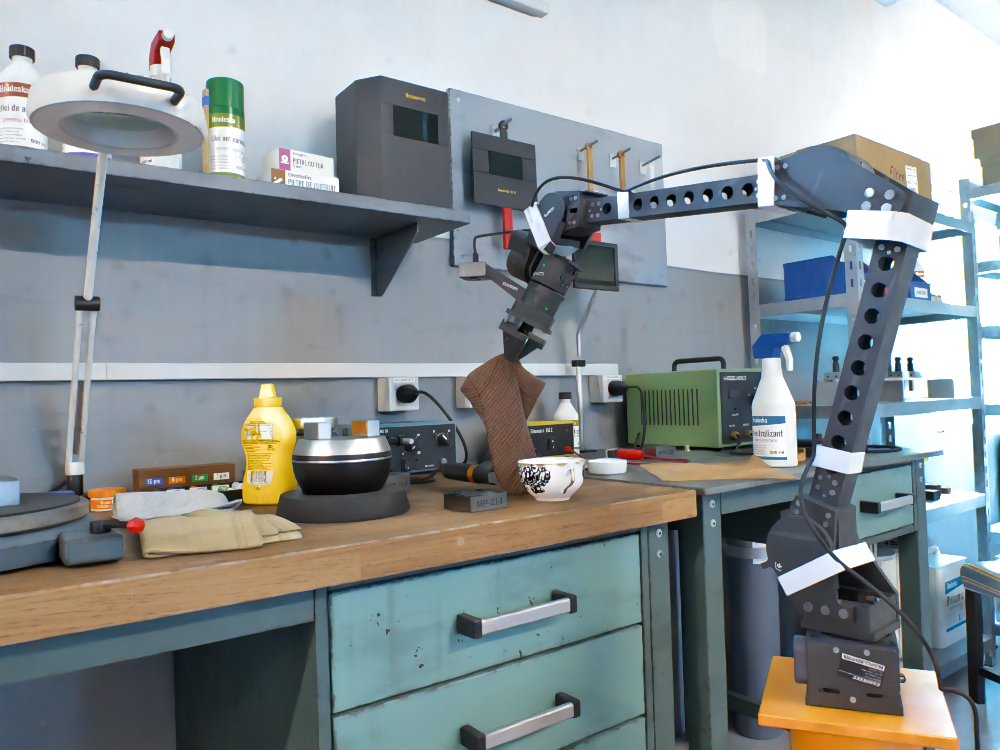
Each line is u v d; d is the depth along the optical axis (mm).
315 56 1542
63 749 1211
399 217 1423
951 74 3497
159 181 1142
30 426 1207
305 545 751
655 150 2149
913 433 3074
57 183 1129
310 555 728
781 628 2444
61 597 598
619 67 2098
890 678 714
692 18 2310
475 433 1742
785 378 2521
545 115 1899
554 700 943
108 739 1252
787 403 1344
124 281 1304
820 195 760
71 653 626
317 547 739
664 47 2221
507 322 1125
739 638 2110
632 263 2067
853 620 737
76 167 1072
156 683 1303
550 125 1907
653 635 1058
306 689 778
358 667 784
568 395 1788
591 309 1986
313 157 1369
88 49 1283
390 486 994
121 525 673
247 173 1445
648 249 2110
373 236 1579
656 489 1099
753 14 2515
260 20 1474
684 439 1826
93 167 1085
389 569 779
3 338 1190
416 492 1157
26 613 583
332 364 1515
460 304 1733
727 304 2345
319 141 1539
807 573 768
